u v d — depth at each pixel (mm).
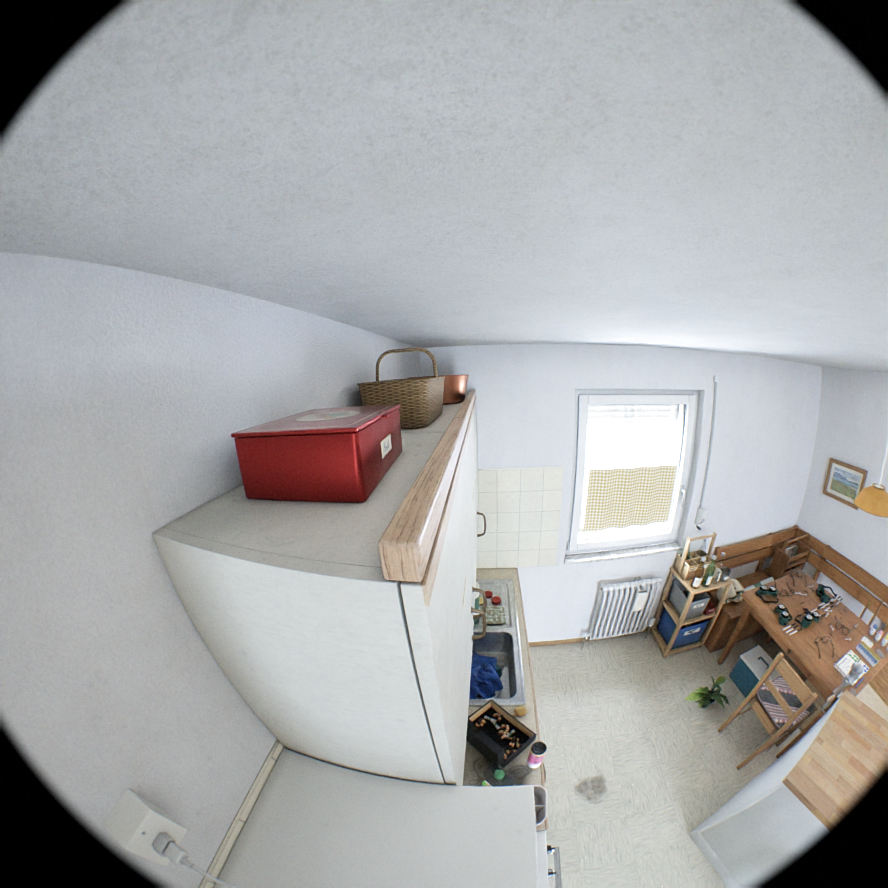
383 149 144
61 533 111
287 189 167
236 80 56
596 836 554
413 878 111
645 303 578
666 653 1721
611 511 1964
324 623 215
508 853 155
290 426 349
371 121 116
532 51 67
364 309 635
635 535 1984
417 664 218
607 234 273
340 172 162
